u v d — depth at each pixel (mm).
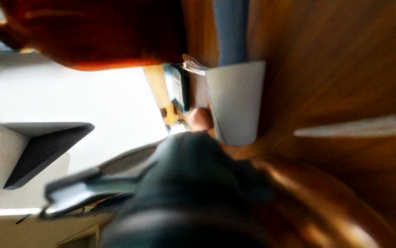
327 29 67
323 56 73
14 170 228
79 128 325
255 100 102
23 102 243
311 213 68
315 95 85
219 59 98
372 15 54
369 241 57
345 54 66
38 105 258
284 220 76
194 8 138
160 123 486
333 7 62
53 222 708
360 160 83
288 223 74
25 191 229
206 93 208
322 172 105
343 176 96
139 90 339
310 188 74
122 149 498
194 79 219
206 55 160
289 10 75
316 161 108
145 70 292
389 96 61
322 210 66
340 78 72
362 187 89
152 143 568
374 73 61
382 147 71
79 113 310
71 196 70
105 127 379
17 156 249
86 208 776
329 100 81
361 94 68
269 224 73
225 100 102
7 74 206
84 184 73
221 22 83
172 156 56
